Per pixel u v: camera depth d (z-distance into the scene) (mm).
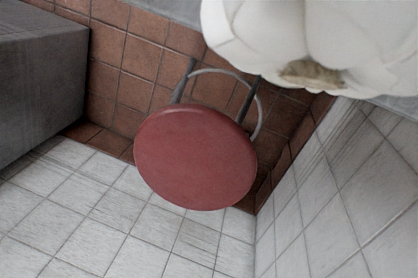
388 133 457
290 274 590
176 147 552
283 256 661
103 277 657
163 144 556
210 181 580
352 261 416
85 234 737
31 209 741
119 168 1005
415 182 358
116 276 671
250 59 58
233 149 525
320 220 562
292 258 612
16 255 626
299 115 944
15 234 667
